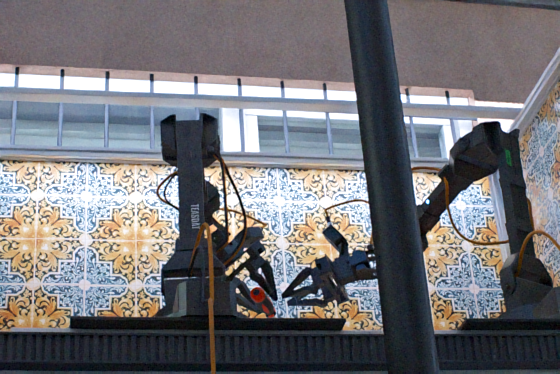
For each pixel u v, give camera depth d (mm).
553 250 2666
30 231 2730
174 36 3173
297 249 2828
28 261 2690
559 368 1608
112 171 2852
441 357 1557
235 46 3195
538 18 3474
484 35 3395
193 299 1553
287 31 3258
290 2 3315
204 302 1519
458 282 2857
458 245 2912
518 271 1851
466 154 2024
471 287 2856
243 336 1524
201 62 3145
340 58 3245
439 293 2832
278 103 2727
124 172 2856
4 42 3055
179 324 1544
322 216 2888
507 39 3405
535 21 3466
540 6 3502
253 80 3168
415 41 3331
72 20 3135
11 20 3096
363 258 2164
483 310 2828
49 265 2694
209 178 2889
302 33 3265
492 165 2065
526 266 1864
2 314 2612
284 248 2823
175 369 1505
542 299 1853
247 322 1553
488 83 3304
